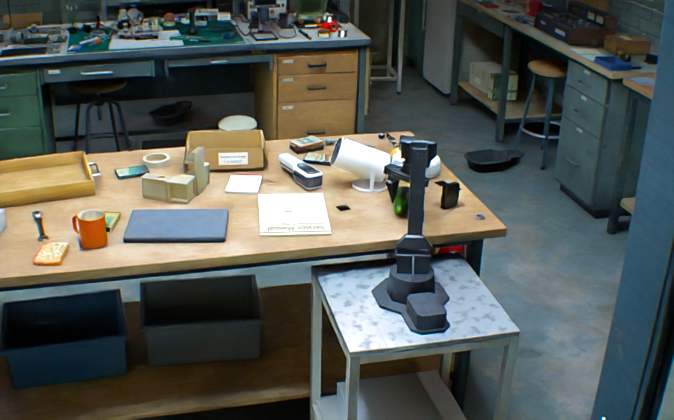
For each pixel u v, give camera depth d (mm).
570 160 4606
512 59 6445
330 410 2679
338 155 2757
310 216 2624
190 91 5184
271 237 2500
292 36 4603
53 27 4711
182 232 2471
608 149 4371
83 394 2721
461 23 6071
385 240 2501
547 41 4741
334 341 3062
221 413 2987
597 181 4438
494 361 3321
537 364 3304
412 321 2247
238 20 4957
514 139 5681
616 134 4345
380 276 2490
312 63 4592
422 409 2534
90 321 3025
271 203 2704
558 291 3833
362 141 3259
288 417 2979
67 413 2626
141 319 2843
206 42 4438
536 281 3915
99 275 2307
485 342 2224
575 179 4626
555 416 3003
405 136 2530
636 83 3976
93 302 3001
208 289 3125
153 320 3132
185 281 3095
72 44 4390
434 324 2213
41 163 2913
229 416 2973
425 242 2309
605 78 4240
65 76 4274
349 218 2632
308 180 2797
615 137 4351
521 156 5194
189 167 2918
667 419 2978
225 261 2392
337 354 2987
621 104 4276
